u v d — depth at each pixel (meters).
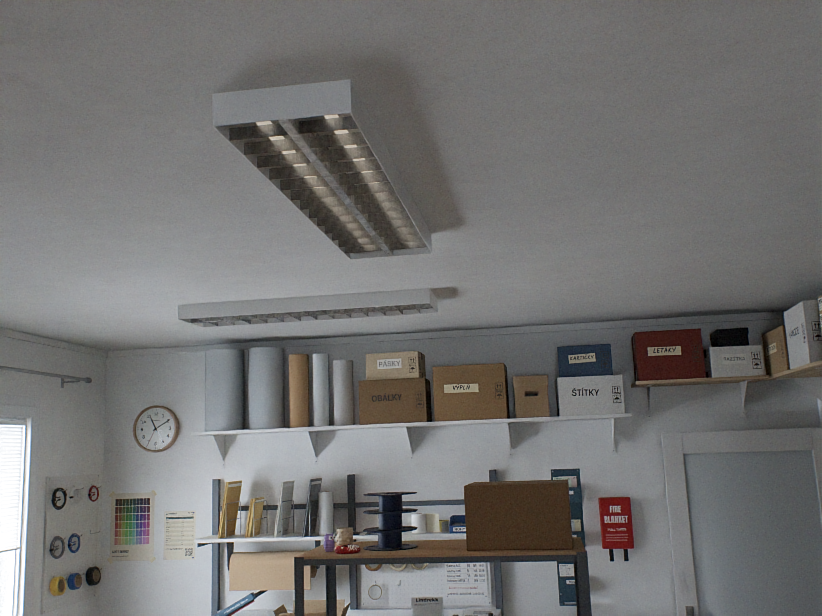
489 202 2.488
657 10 1.421
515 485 2.846
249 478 5.177
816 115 1.913
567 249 3.122
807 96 1.804
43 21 1.384
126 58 1.520
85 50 1.486
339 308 3.815
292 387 5.005
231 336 5.033
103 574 5.223
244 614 4.989
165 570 5.164
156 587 5.155
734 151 2.129
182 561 5.157
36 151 1.954
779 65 1.649
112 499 5.294
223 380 5.021
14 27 1.400
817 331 3.914
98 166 2.067
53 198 2.302
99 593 5.206
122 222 2.556
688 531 4.567
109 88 1.639
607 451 4.865
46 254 2.911
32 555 4.560
